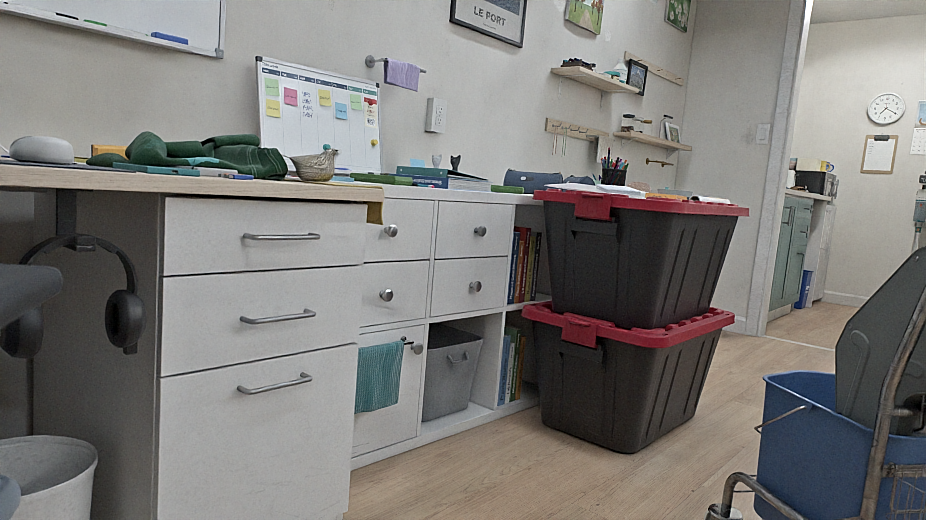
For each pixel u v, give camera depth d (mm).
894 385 998
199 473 1041
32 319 795
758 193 3719
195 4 1567
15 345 790
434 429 1860
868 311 1107
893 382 997
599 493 1615
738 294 3815
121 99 1479
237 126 1709
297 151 1736
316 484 1237
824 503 1147
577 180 2422
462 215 1806
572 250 1917
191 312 991
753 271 3739
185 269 974
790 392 1231
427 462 1710
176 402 993
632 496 1614
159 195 945
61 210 869
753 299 3745
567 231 1918
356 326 1259
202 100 1626
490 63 2482
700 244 1950
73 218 882
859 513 1074
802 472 1202
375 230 1574
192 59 1592
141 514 1029
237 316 1053
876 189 5200
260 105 1655
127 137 1501
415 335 1733
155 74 1529
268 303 1096
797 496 1213
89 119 1434
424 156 2274
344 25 1929
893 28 5084
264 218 1066
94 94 1434
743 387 2672
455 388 1969
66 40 1378
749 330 3766
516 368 2151
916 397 1025
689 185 3984
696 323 1971
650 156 3712
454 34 2304
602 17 3078
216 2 1606
